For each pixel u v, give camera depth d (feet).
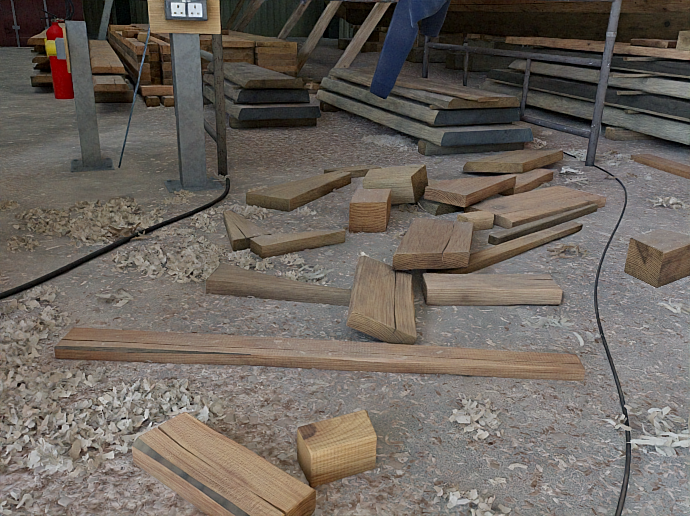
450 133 10.844
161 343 4.529
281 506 3.007
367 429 3.457
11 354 4.403
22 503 3.180
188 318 5.110
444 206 7.936
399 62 9.403
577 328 5.122
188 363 4.458
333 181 8.776
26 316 5.089
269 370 4.407
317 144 11.911
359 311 4.659
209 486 3.121
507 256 6.526
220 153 9.321
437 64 31.471
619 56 14.039
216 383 4.237
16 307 5.234
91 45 23.622
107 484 3.324
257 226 6.918
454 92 11.042
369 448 3.418
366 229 7.208
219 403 3.976
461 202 7.689
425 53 15.379
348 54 19.306
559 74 15.286
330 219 7.639
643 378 4.441
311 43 21.404
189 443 3.423
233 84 14.037
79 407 3.857
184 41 8.159
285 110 13.169
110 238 6.731
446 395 4.171
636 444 3.755
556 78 15.726
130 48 18.219
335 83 15.274
